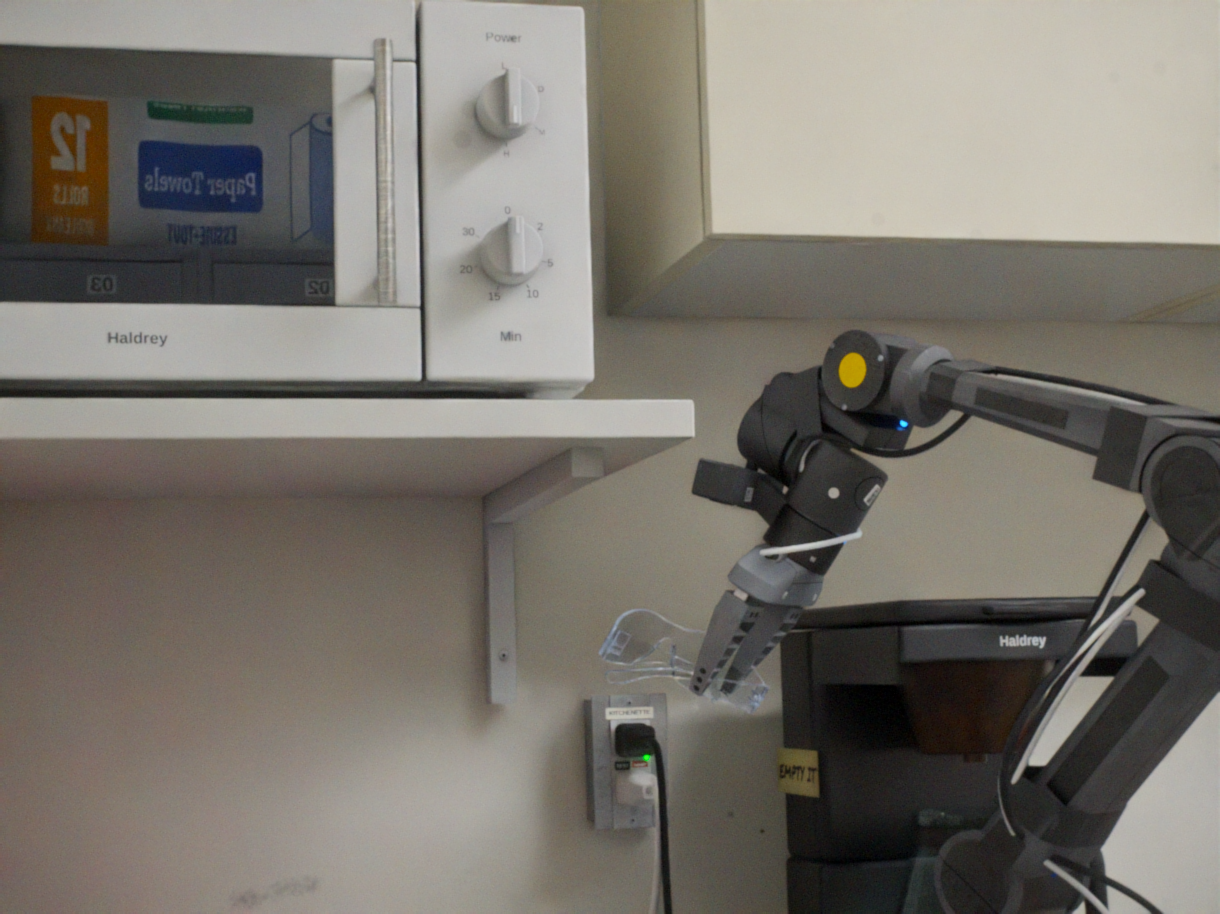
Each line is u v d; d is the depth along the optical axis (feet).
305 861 5.253
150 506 5.264
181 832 5.191
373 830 5.301
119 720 5.187
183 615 5.252
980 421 5.819
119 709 5.190
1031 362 5.876
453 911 5.325
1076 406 3.950
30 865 5.099
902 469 5.749
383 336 4.116
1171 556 3.705
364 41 4.175
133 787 5.176
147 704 5.207
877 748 5.095
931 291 5.323
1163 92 4.839
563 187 4.238
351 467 4.584
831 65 4.652
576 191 4.243
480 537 5.452
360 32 4.176
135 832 5.165
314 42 4.151
